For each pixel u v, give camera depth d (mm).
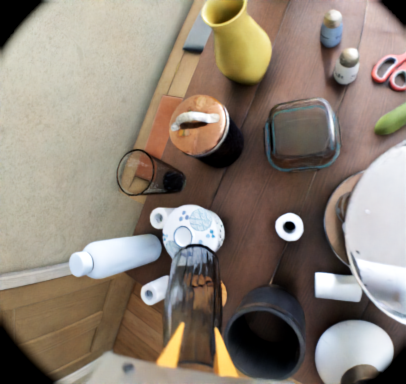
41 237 765
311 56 444
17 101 551
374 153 385
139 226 569
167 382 95
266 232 447
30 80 561
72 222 871
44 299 851
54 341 962
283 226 393
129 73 856
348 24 418
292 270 421
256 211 459
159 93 968
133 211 1193
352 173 397
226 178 491
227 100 508
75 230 898
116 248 408
